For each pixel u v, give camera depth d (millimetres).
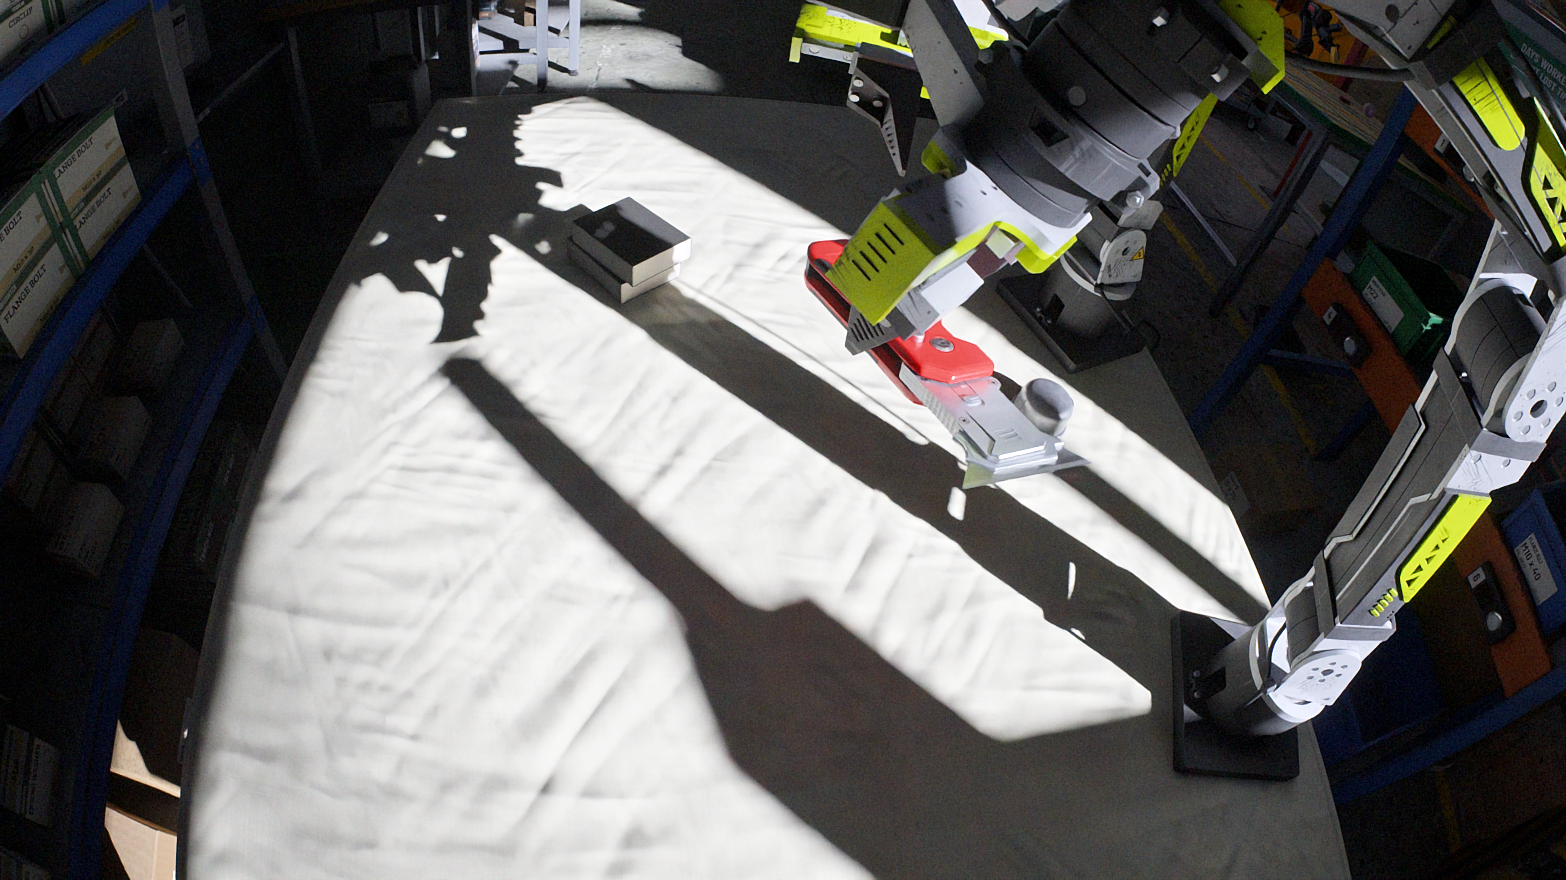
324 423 518
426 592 450
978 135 221
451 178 764
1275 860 398
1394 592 289
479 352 596
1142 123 185
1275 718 407
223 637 385
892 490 574
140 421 713
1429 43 115
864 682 468
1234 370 1254
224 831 301
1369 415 1430
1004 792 428
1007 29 240
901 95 338
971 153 225
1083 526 583
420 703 400
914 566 532
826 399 625
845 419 614
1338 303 947
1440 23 109
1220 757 441
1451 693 1109
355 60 1784
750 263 730
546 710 417
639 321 650
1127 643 515
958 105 229
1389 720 1076
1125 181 203
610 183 792
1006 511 580
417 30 2133
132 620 594
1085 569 554
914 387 276
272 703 369
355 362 565
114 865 488
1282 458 1382
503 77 2189
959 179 210
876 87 339
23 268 388
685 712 435
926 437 617
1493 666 987
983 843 403
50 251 431
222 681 365
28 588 527
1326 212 3482
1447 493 230
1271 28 148
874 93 356
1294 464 1378
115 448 650
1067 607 529
